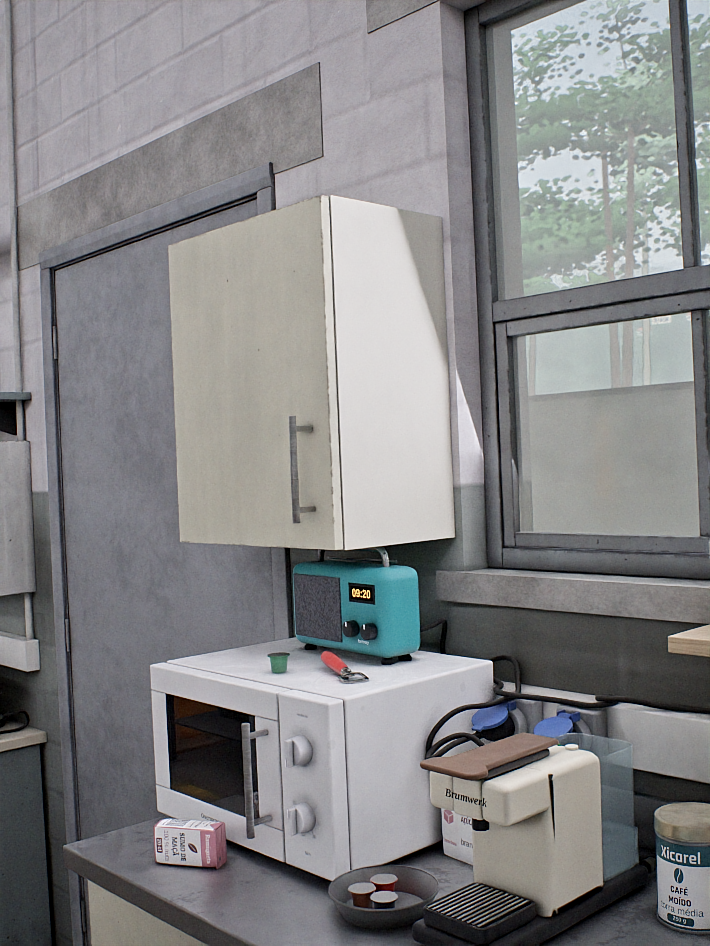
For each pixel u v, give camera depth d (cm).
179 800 170.7
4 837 290.6
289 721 148.5
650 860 142.5
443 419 179.6
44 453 294.3
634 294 160.3
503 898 127.0
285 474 170.3
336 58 199.3
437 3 179.7
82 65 271.8
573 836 127.6
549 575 169.1
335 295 163.1
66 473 285.4
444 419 179.8
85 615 280.4
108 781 274.9
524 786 121.4
